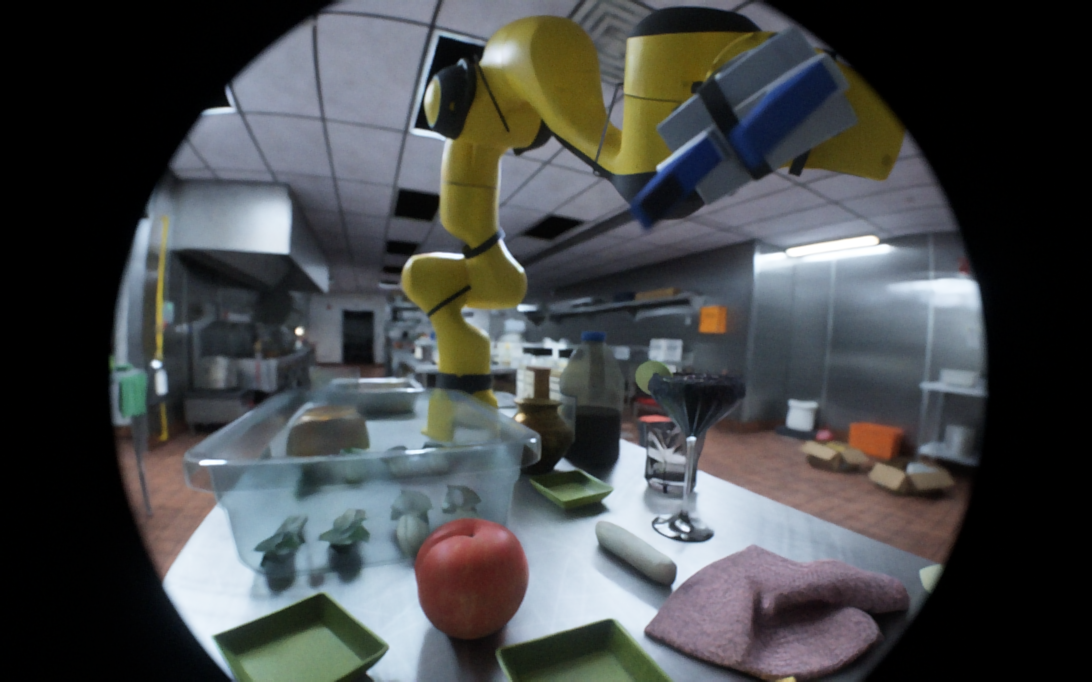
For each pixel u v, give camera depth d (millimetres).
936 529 2070
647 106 294
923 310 3698
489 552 246
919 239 3663
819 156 217
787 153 167
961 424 3316
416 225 5307
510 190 3976
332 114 2469
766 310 4961
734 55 203
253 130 2549
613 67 2064
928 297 3636
